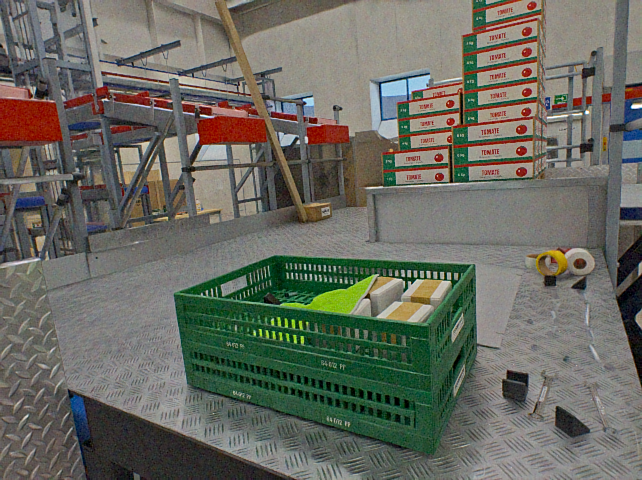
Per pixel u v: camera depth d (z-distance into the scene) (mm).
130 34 10660
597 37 8713
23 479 950
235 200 4736
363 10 11166
